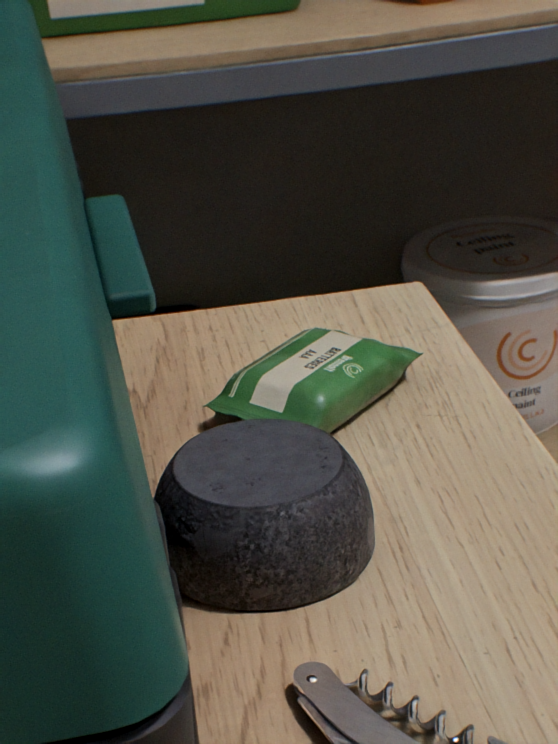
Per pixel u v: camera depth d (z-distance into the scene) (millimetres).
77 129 1167
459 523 408
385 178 1244
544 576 379
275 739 325
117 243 319
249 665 352
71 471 155
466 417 471
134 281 295
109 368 196
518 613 364
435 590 377
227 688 344
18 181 251
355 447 457
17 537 154
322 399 451
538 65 1205
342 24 809
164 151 1191
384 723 317
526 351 1013
